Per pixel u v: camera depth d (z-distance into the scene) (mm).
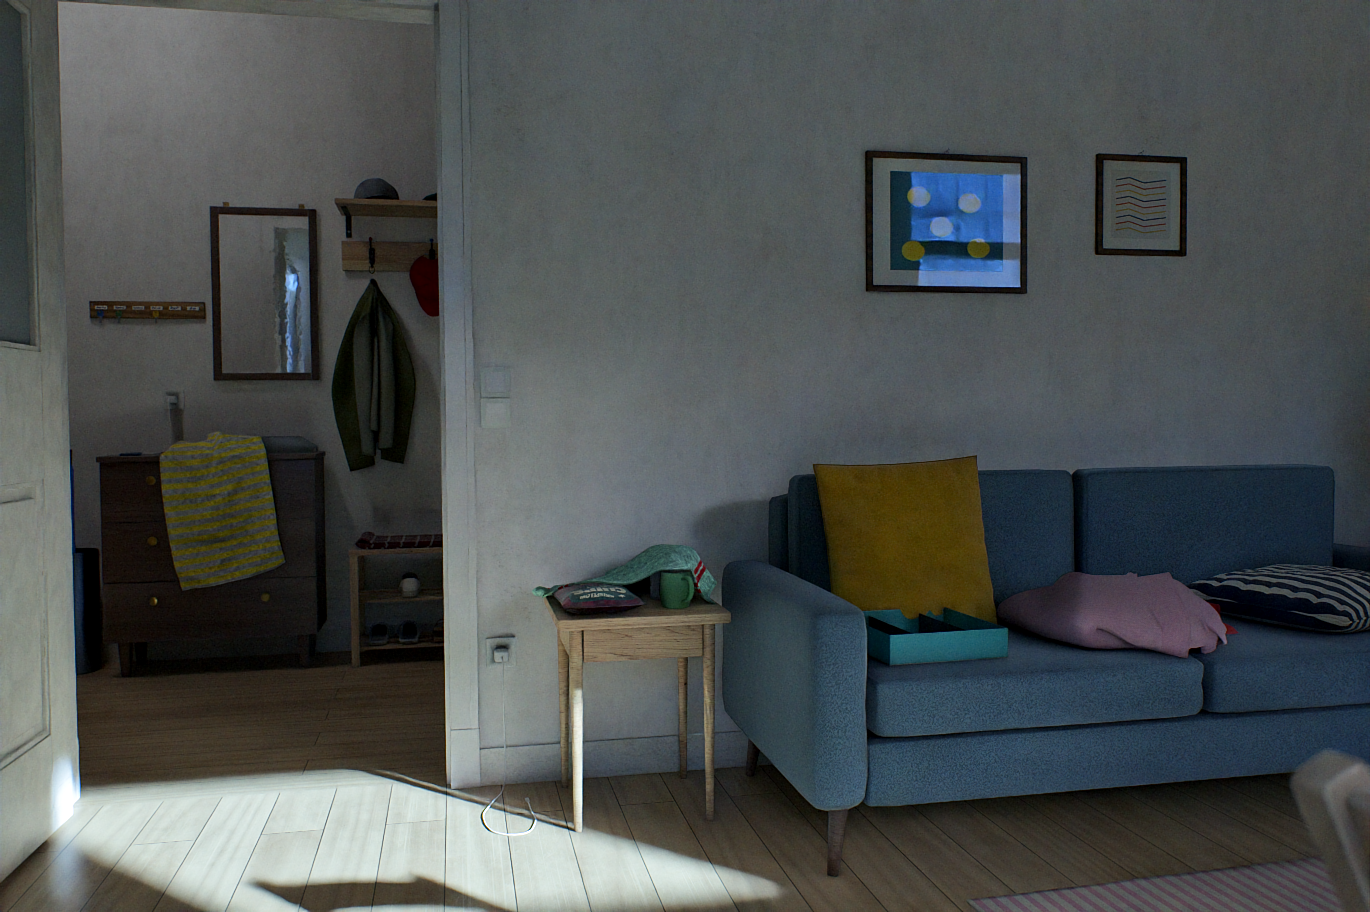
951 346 3274
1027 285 3318
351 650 4467
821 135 3174
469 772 3005
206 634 4353
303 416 4739
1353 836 548
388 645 4530
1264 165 3470
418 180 4807
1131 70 3367
